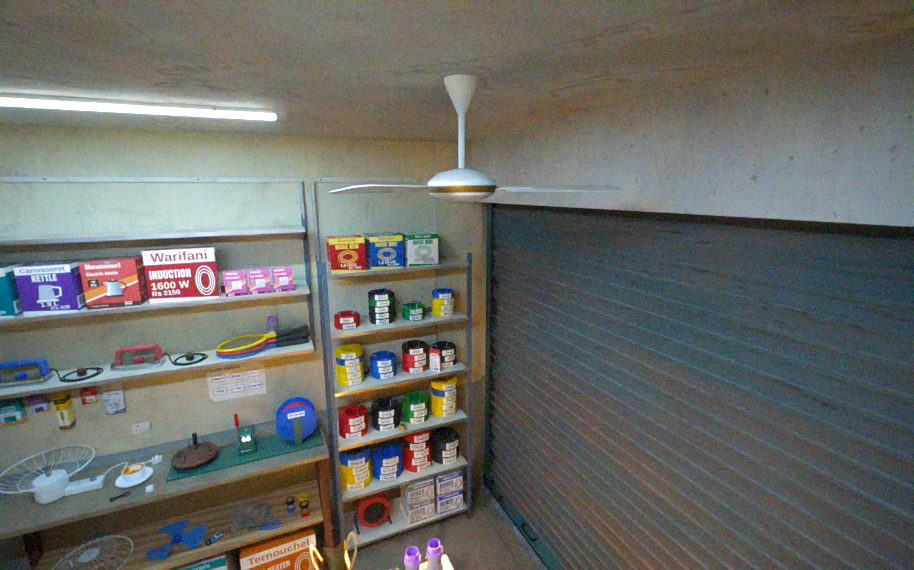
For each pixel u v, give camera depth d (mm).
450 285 2867
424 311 2654
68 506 1956
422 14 727
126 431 2272
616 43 880
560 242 2183
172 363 2154
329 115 1710
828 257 1142
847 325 1108
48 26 768
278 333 2359
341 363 2462
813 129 972
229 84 1198
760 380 1334
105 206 2061
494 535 2817
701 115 1216
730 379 1422
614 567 2031
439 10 711
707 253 1459
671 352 1630
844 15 743
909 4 700
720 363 1450
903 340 1015
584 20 758
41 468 2148
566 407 2269
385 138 2497
